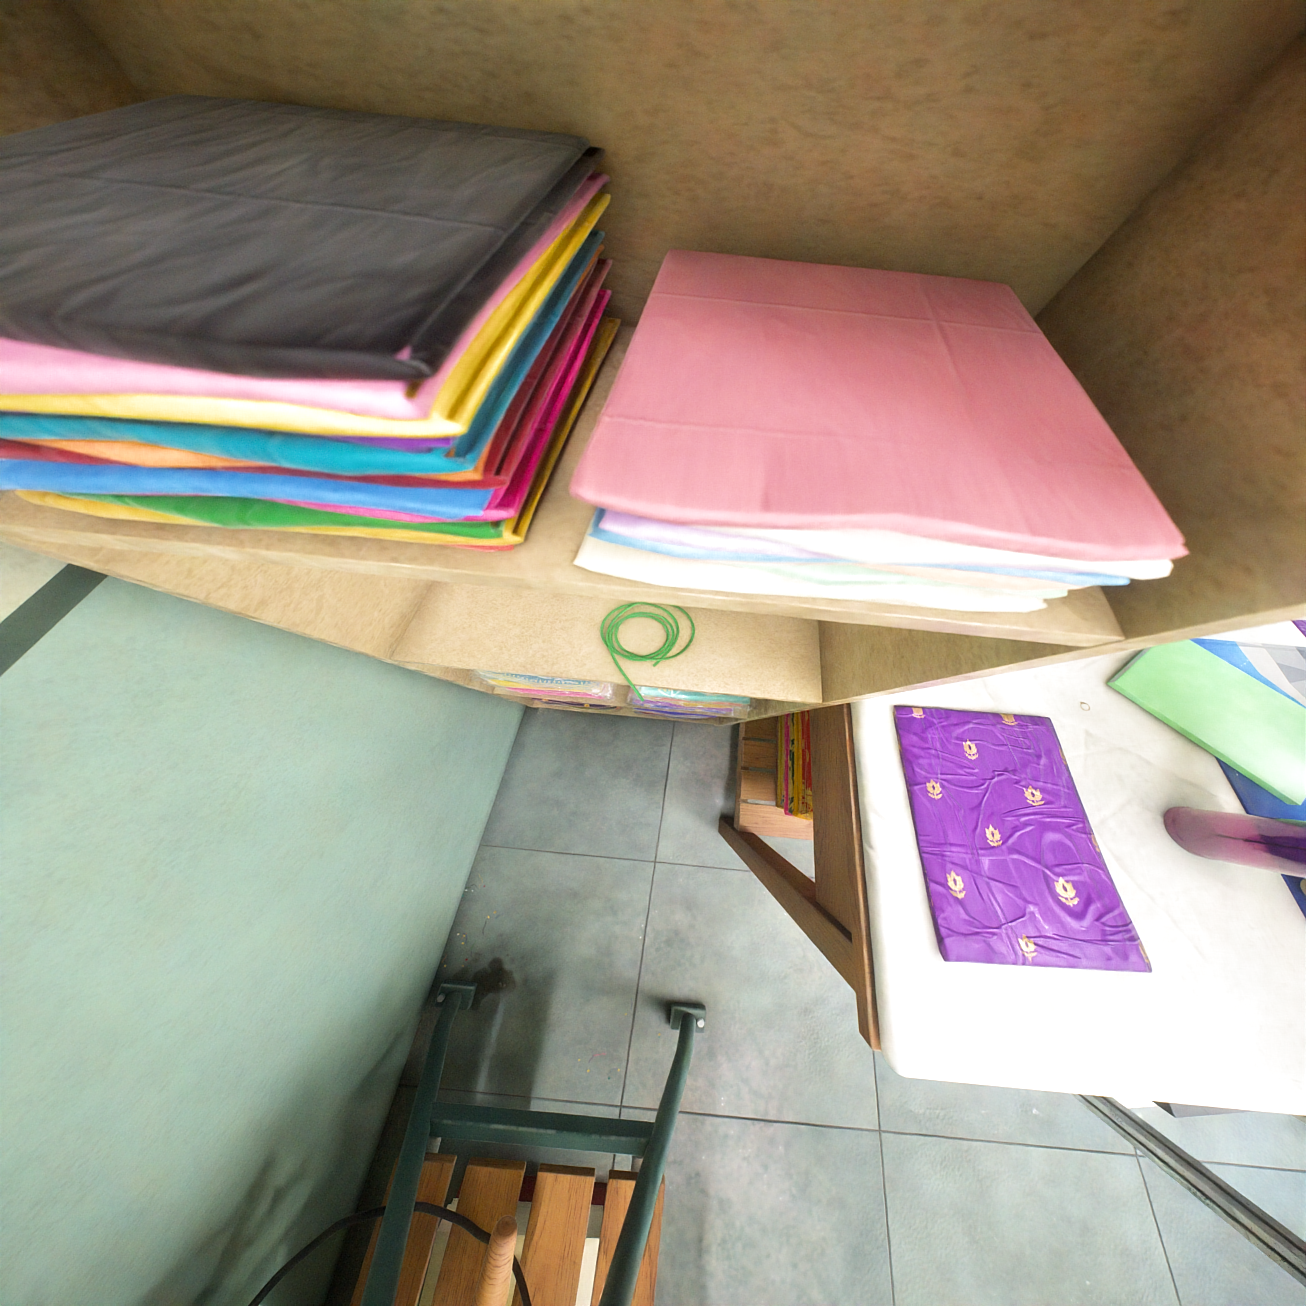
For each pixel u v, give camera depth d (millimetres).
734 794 1140
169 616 301
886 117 197
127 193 133
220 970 392
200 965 372
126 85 209
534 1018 885
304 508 167
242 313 97
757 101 196
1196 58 173
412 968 795
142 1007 330
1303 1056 343
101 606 264
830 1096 850
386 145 175
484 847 1042
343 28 187
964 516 135
